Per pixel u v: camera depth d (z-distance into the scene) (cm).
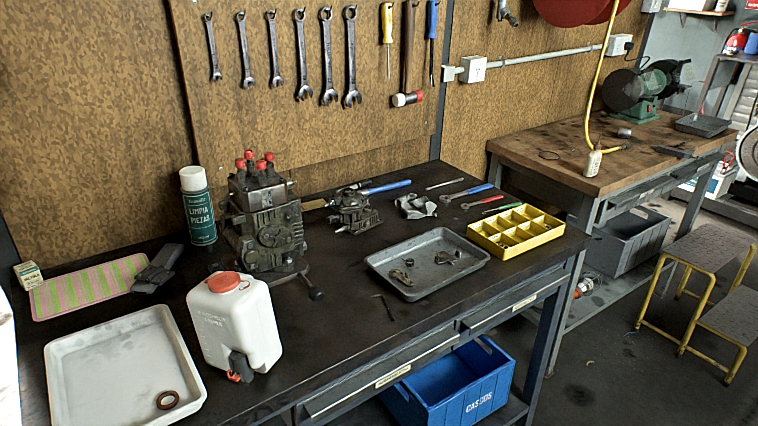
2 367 200.2
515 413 162.4
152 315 99.2
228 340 82.0
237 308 78.4
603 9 159.1
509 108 190.9
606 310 239.6
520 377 201.2
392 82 146.8
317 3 122.6
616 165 171.7
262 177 88.4
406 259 118.7
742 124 451.6
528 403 165.0
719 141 199.2
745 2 432.7
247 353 82.8
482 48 168.6
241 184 89.7
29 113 100.5
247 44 116.6
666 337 224.5
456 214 142.0
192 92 113.7
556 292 141.6
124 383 85.8
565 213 253.8
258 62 119.9
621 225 255.4
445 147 178.4
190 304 82.2
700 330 229.4
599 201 163.3
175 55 111.8
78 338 92.5
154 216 124.5
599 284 218.7
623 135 194.6
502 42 173.2
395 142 157.6
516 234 131.8
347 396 95.3
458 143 181.7
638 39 225.0
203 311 81.4
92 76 104.1
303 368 89.8
